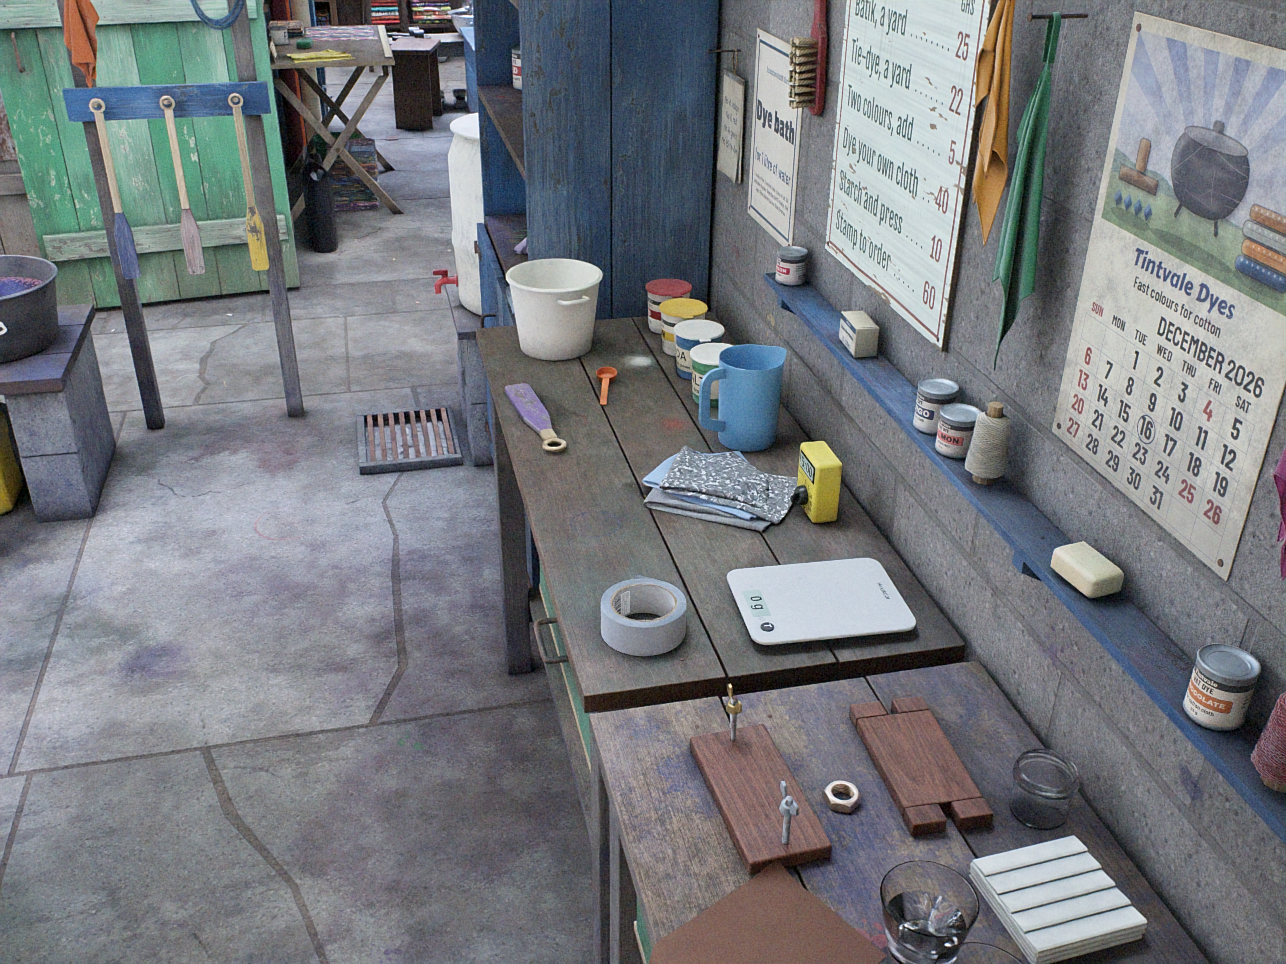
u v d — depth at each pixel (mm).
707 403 1965
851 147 1761
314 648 2915
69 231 4619
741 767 1328
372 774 2540
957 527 1572
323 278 5163
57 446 3300
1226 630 1076
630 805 1303
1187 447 1100
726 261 2463
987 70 1298
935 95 1492
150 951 2146
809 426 2081
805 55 1841
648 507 1865
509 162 3237
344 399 4126
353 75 6423
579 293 2266
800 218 2020
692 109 2389
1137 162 1128
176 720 2683
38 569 3202
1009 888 1176
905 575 1697
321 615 3033
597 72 2314
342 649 2913
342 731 2657
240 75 3467
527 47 2263
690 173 2451
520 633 2779
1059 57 1238
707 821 1283
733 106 2277
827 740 1395
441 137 7344
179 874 2300
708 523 1814
